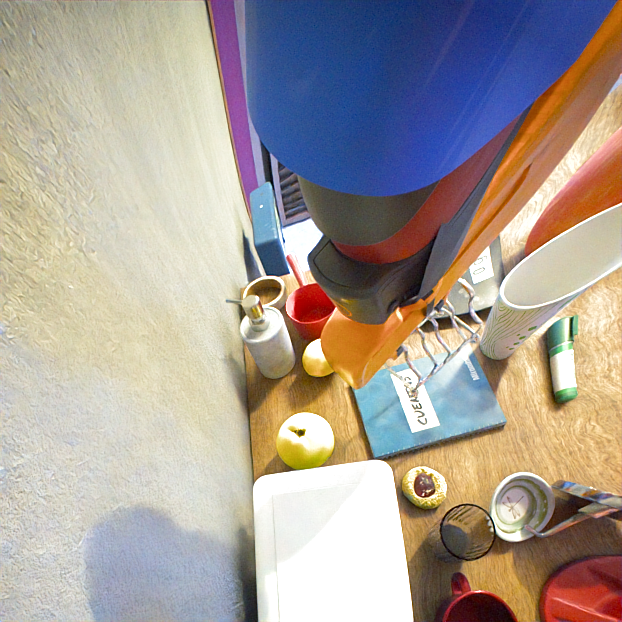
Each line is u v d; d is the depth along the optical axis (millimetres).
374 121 111
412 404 495
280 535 399
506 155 223
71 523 188
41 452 172
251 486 546
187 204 449
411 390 414
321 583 371
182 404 352
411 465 484
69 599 175
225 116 824
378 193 120
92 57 313
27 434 163
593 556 387
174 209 399
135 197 311
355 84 108
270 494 418
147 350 298
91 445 214
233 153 864
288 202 1766
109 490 225
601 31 216
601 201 451
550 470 421
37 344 174
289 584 381
